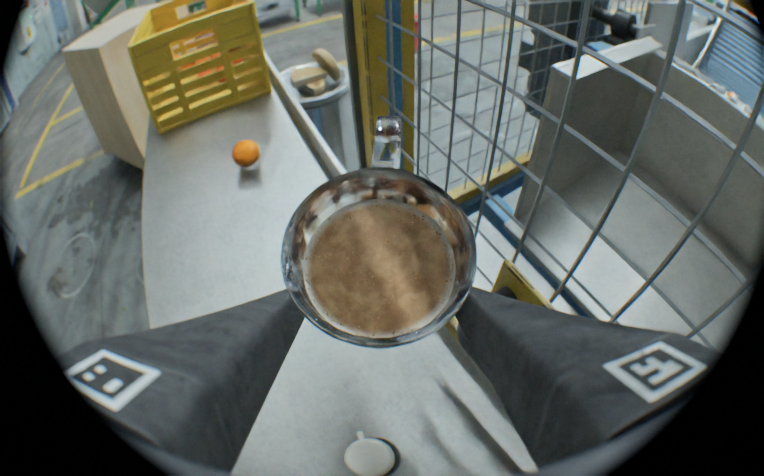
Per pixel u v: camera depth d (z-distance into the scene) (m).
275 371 0.092
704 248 0.440
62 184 1.700
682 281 0.404
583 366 0.053
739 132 0.379
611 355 0.054
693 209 0.515
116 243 1.360
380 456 0.216
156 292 0.447
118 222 1.470
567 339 0.069
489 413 0.317
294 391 0.350
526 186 0.504
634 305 0.397
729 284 0.363
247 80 0.863
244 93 0.878
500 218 0.651
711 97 0.425
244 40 0.797
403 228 0.167
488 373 0.092
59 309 0.985
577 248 0.497
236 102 0.876
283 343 0.106
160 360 0.053
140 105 1.444
